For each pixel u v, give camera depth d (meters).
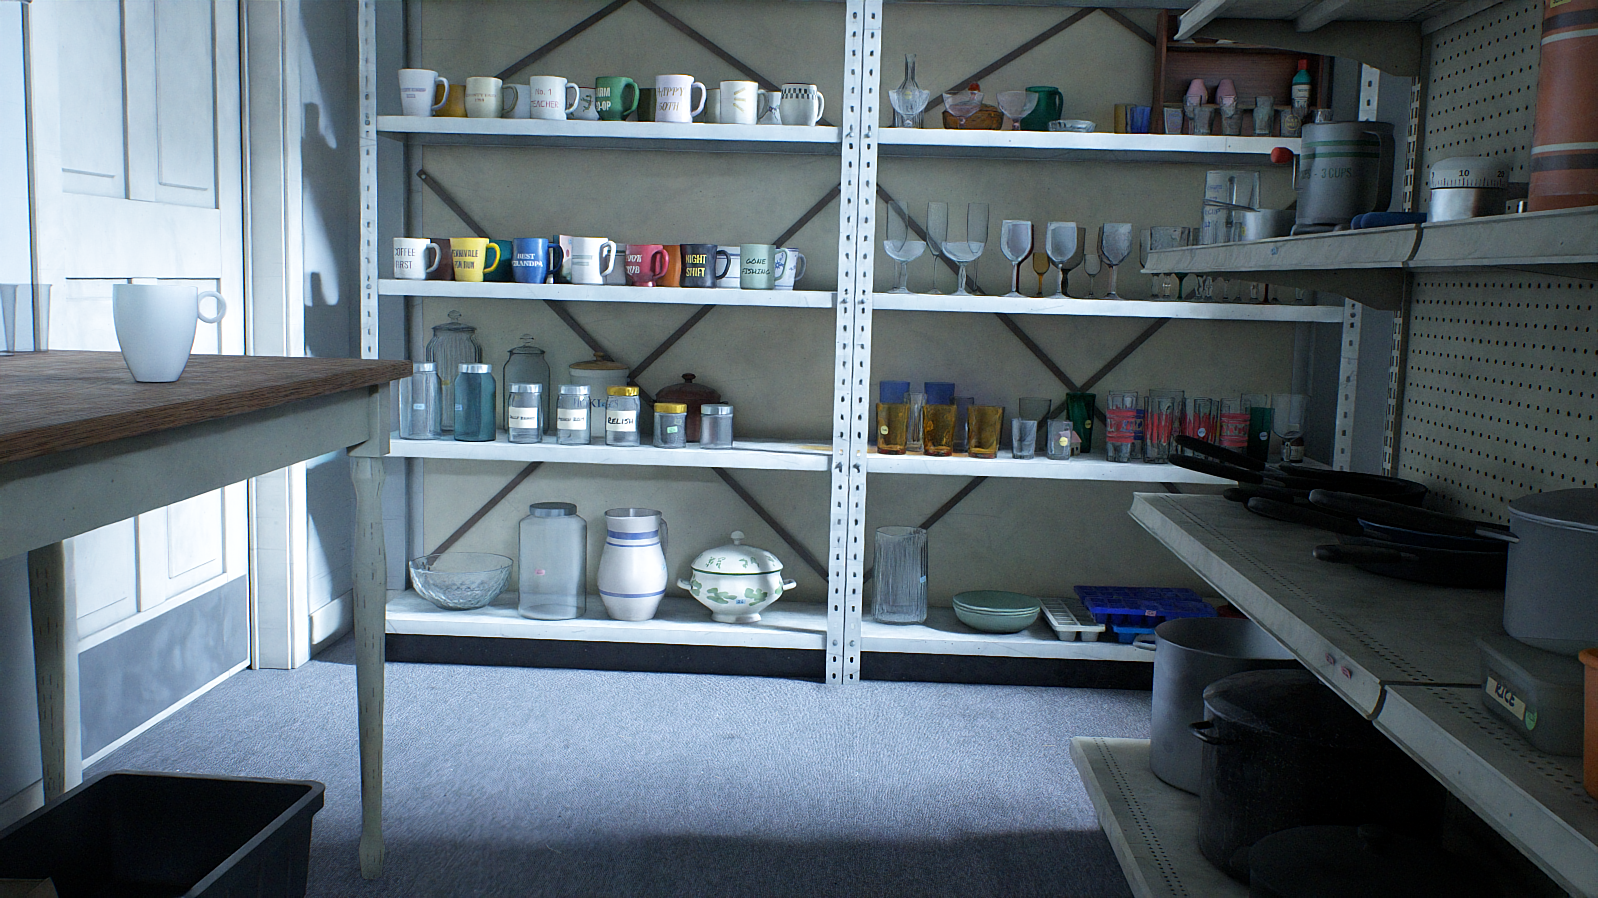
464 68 3.308
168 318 1.511
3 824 2.044
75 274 2.356
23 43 2.051
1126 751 2.220
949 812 2.383
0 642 2.042
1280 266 1.470
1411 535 1.599
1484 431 1.906
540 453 3.085
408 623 3.142
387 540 3.466
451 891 2.027
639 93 3.032
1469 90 1.988
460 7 3.292
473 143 3.314
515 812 2.329
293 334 3.037
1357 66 3.245
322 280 3.229
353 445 1.974
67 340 2.166
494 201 3.342
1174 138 2.954
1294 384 3.317
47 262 2.105
